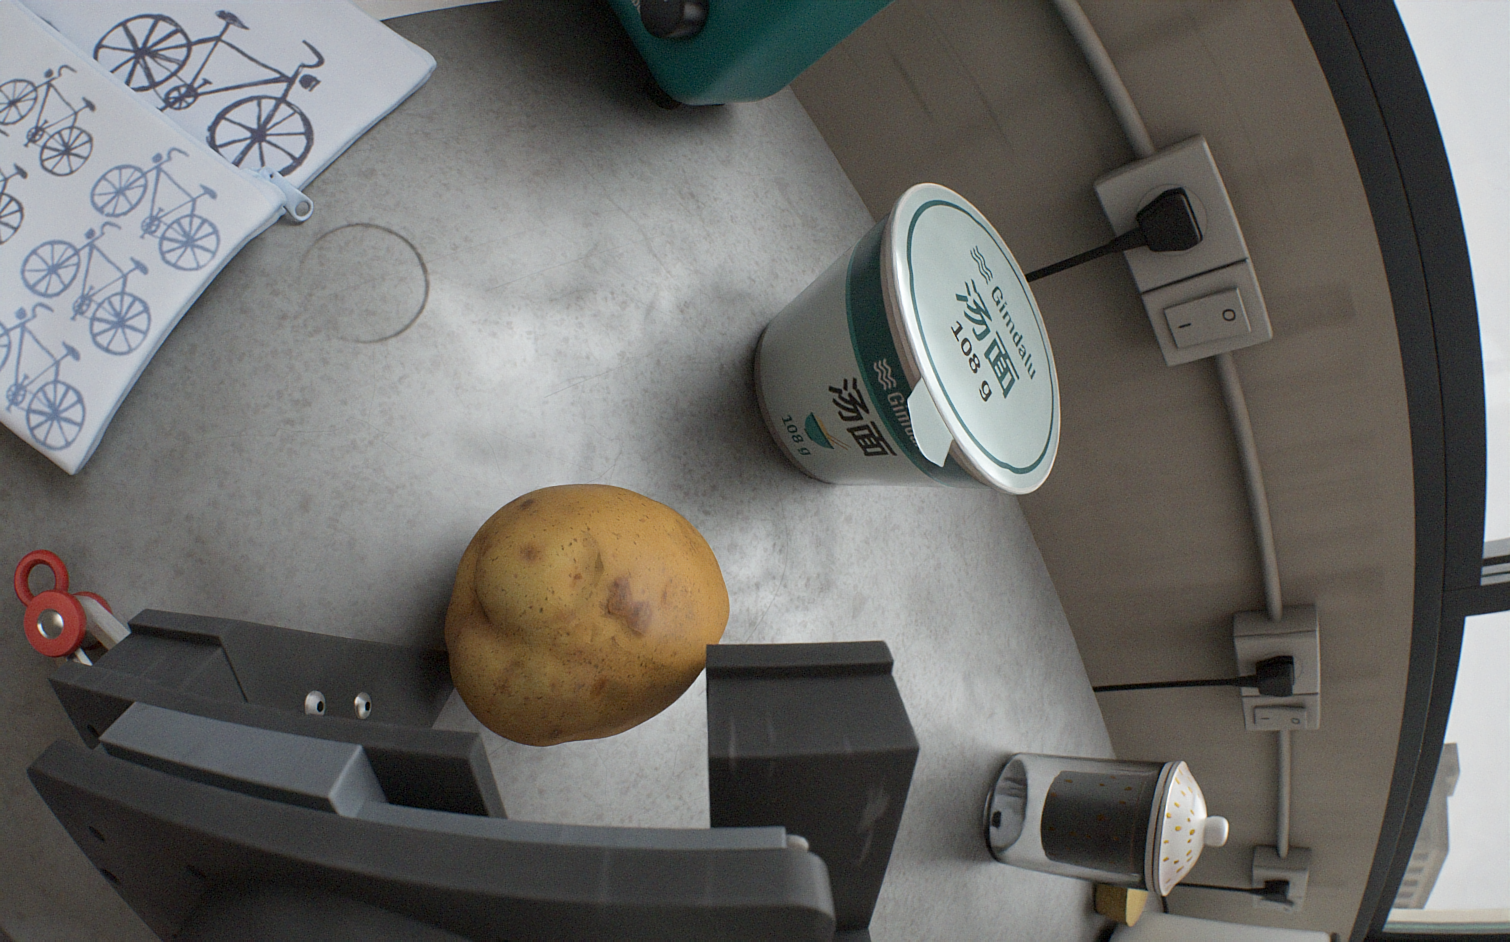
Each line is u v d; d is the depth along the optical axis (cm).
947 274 21.1
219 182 12.7
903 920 28.4
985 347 22.0
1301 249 30.1
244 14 13.5
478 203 20.2
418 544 17.4
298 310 15.8
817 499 28.9
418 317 18.3
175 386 13.1
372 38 16.6
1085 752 46.2
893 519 32.4
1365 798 46.4
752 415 27.1
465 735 6.0
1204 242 31.7
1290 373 35.1
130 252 11.1
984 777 35.0
